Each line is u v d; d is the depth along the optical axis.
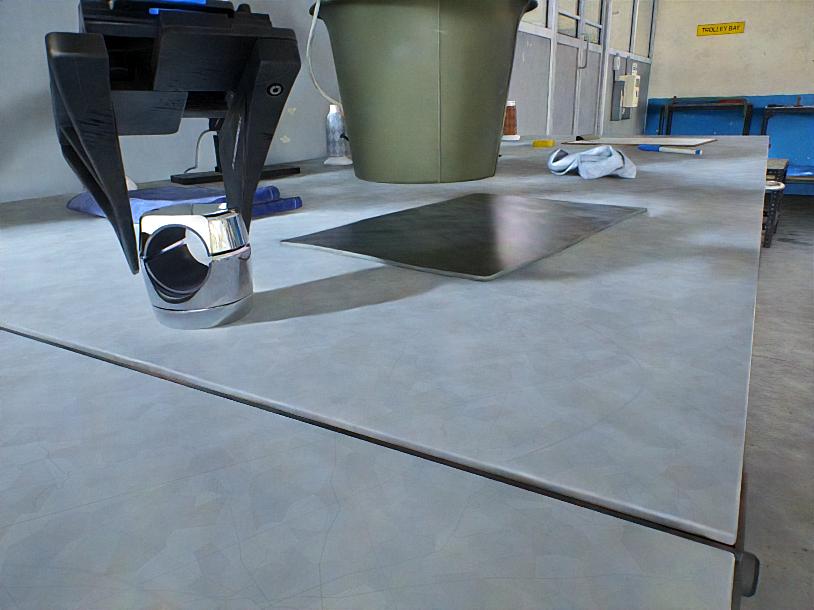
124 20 0.248
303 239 0.482
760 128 5.599
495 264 0.387
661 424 0.201
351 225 0.531
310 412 0.217
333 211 0.627
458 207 0.608
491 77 0.787
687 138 1.578
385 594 0.134
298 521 0.159
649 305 0.316
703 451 0.185
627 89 4.724
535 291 0.345
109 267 0.425
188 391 0.234
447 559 0.144
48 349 0.280
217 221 0.287
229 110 0.324
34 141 1.021
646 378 0.234
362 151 0.840
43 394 0.235
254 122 0.297
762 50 5.416
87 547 0.151
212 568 0.143
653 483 0.170
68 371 0.255
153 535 0.155
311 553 0.147
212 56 0.274
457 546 0.148
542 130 3.326
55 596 0.136
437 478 0.175
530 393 0.225
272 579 0.139
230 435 0.201
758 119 5.586
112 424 0.211
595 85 4.282
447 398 0.223
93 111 0.257
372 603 0.132
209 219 0.285
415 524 0.156
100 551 0.150
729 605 0.129
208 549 0.149
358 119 0.820
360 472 0.179
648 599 0.131
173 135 1.259
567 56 3.617
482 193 0.689
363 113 0.808
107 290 0.370
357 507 0.164
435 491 0.169
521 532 0.152
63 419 0.215
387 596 0.134
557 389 0.227
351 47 0.777
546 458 0.184
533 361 0.252
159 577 0.141
